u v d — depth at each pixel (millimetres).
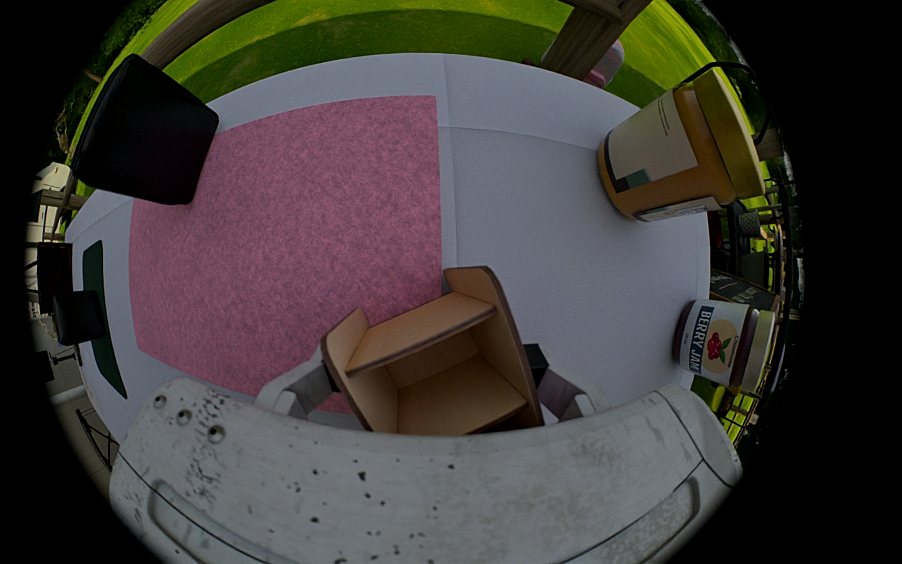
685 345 111
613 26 147
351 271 129
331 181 129
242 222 129
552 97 131
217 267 130
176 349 131
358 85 132
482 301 79
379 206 129
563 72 321
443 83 131
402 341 73
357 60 132
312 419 134
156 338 131
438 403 91
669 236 131
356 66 132
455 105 132
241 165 129
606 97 130
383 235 129
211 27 138
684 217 130
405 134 128
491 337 86
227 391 135
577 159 131
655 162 75
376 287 129
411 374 120
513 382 78
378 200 129
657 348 132
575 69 295
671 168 66
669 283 131
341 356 68
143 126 58
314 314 129
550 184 132
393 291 129
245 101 133
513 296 132
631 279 131
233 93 133
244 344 130
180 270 130
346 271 129
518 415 88
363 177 129
